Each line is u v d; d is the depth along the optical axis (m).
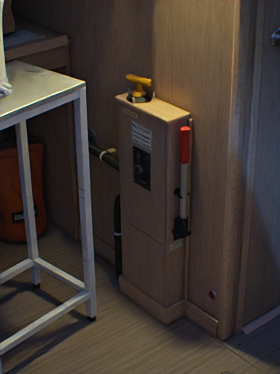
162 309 2.474
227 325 2.389
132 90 2.367
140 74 2.306
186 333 2.455
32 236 2.566
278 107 2.121
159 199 2.294
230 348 2.384
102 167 2.660
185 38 2.085
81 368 2.308
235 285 2.338
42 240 2.960
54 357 2.354
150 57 2.239
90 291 2.443
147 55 2.247
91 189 2.771
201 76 2.086
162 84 2.237
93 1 2.374
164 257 2.378
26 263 2.590
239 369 2.295
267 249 2.369
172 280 2.431
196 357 2.349
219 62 2.009
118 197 2.523
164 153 2.197
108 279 2.728
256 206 2.236
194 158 2.232
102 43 2.412
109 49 2.392
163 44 2.170
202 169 2.219
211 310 2.418
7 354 2.364
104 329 2.478
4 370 2.297
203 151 2.188
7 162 2.847
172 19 2.102
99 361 2.337
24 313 2.553
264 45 1.977
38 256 2.861
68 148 2.767
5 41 2.533
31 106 1.971
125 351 2.379
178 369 2.301
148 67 2.263
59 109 2.727
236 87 1.981
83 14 2.443
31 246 2.580
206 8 1.977
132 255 2.527
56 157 2.863
